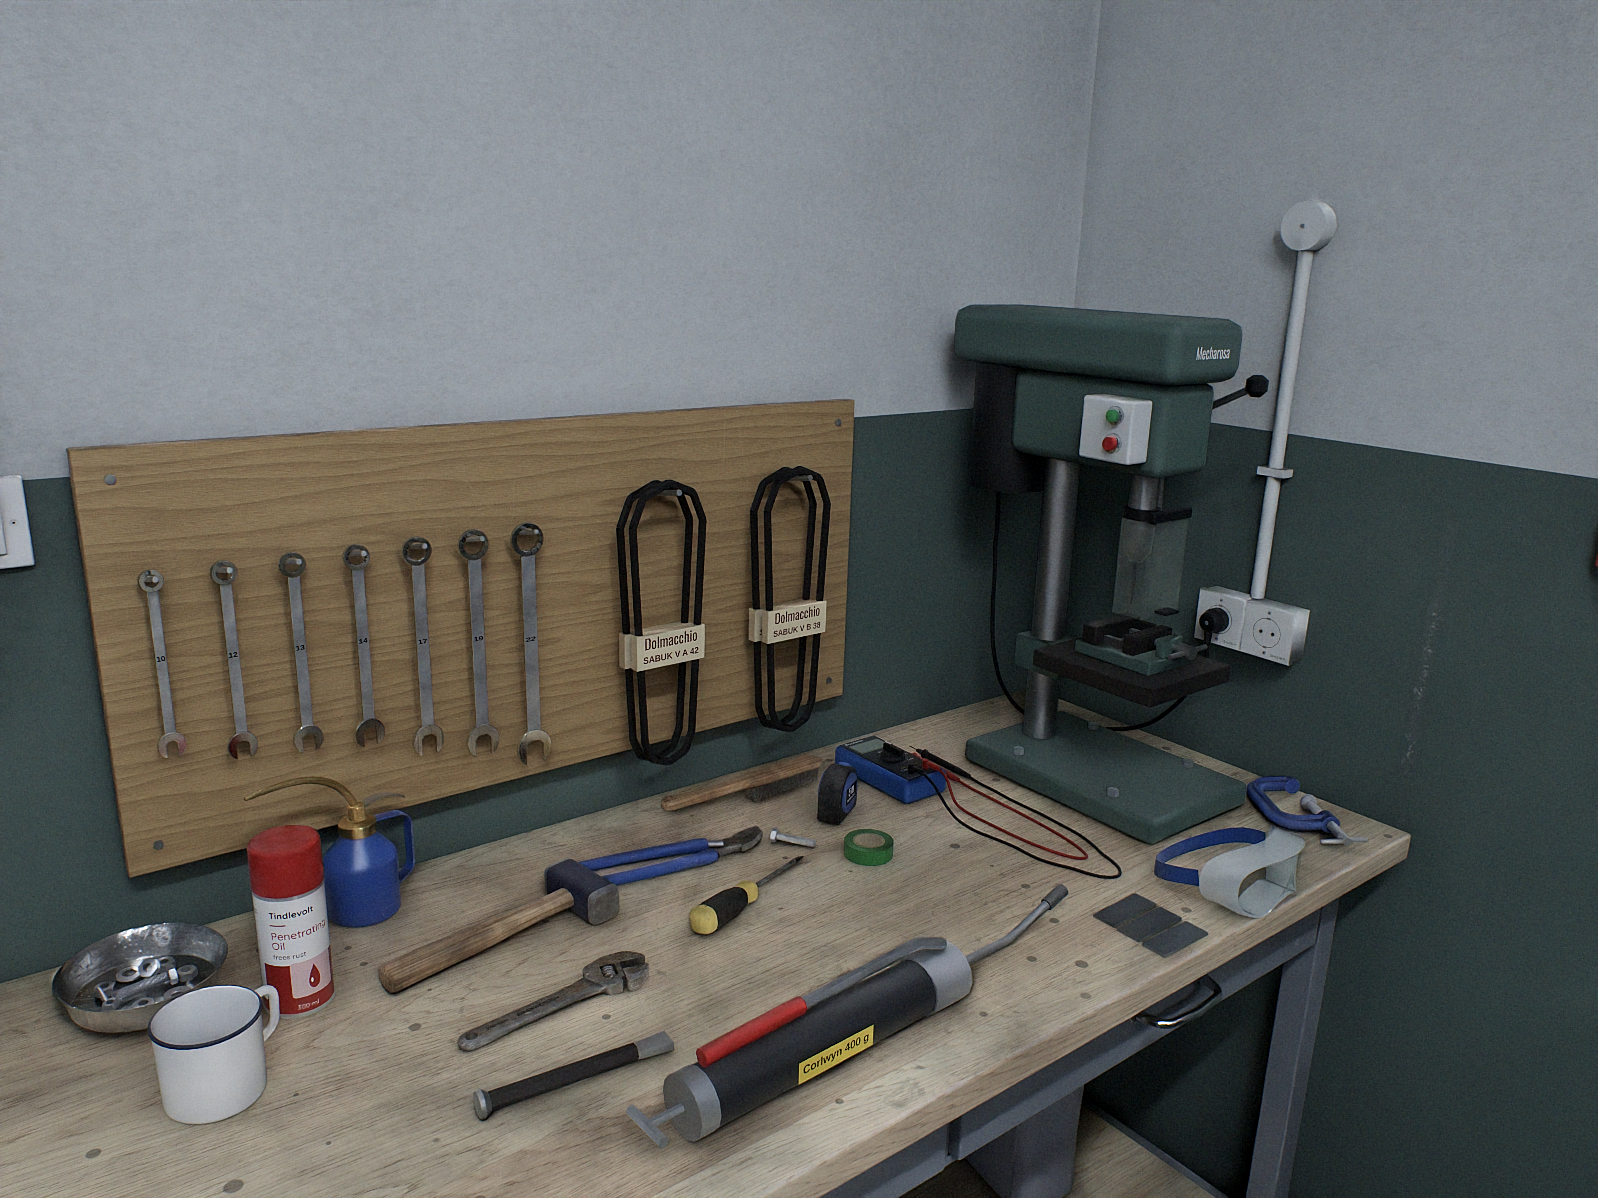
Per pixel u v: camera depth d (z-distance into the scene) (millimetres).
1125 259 1869
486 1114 1028
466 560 1371
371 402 1294
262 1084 1052
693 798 1568
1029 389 1665
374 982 1219
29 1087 1054
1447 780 1597
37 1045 1109
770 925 1345
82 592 1165
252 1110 1035
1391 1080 1725
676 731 1583
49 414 1113
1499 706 1531
